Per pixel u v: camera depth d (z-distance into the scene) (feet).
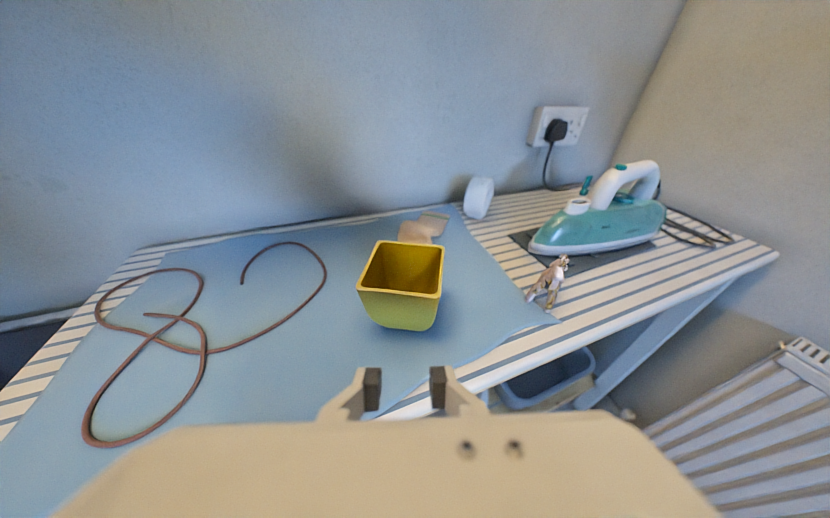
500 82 1.655
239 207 1.508
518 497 0.238
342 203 1.742
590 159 2.423
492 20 1.425
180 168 1.290
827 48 1.333
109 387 0.764
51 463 0.610
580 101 1.981
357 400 0.412
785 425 1.558
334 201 1.712
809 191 1.479
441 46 1.409
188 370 0.818
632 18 1.730
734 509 1.882
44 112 1.007
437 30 1.357
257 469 0.255
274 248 1.392
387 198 1.851
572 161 2.347
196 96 1.156
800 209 1.522
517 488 0.246
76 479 0.588
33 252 1.256
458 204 1.957
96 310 0.987
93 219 1.274
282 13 1.104
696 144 1.915
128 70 1.030
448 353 0.903
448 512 0.225
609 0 1.599
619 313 1.094
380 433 0.302
